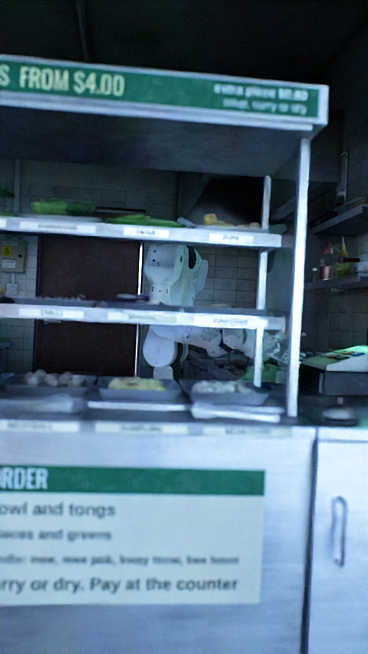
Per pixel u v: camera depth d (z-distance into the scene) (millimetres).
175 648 1397
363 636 1447
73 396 1608
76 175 4742
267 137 1575
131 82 1397
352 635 1444
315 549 1429
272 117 1436
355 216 2464
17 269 4610
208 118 1431
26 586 1356
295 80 3738
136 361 4829
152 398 1627
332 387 2074
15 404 1415
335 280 2513
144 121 1494
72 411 1375
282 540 1420
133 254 4912
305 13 2932
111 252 4892
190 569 1396
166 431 1377
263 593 1417
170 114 1420
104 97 1391
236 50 3366
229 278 4894
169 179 4823
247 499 1407
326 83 3524
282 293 4274
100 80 1389
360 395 2086
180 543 1392
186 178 4194
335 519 1433
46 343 4850
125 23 3118
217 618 1406
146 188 4805
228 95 1423
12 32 3278
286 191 3843
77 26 3175
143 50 3422
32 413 1373
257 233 1774
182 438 1388
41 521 1356
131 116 1462
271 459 1412
